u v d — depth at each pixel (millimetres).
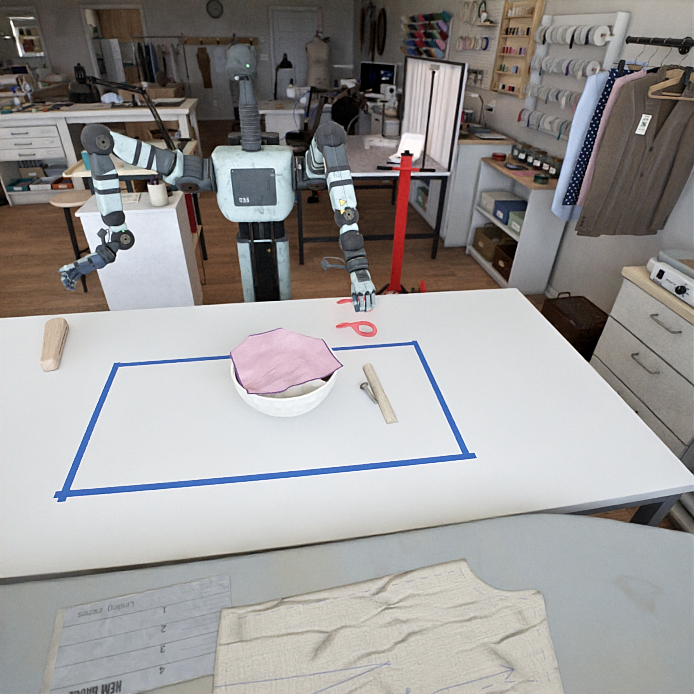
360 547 659
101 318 1326
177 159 1376
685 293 1518
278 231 1753
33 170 4787
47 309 2880
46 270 3349
